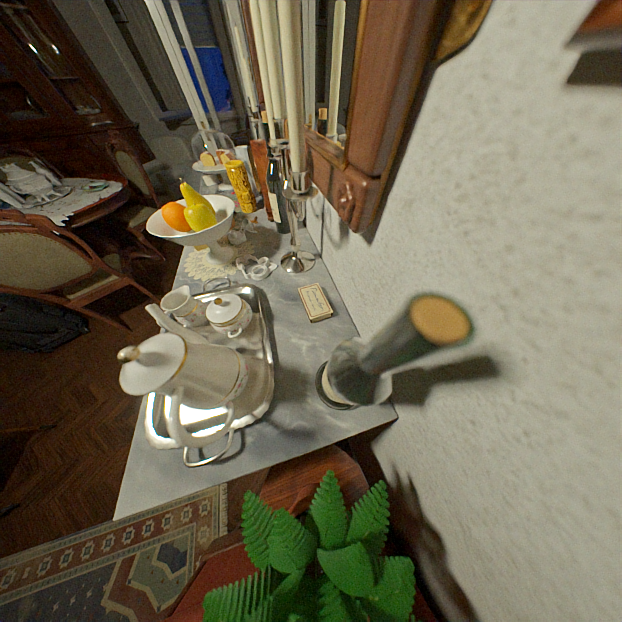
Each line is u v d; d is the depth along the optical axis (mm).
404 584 164
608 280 68
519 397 110
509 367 112
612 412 75
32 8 1497
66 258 862
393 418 284
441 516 234
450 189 121
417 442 251
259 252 551
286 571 181
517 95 78
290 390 312
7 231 670
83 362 1244
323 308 390
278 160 373
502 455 130
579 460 89
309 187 252
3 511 762
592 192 67
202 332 379
